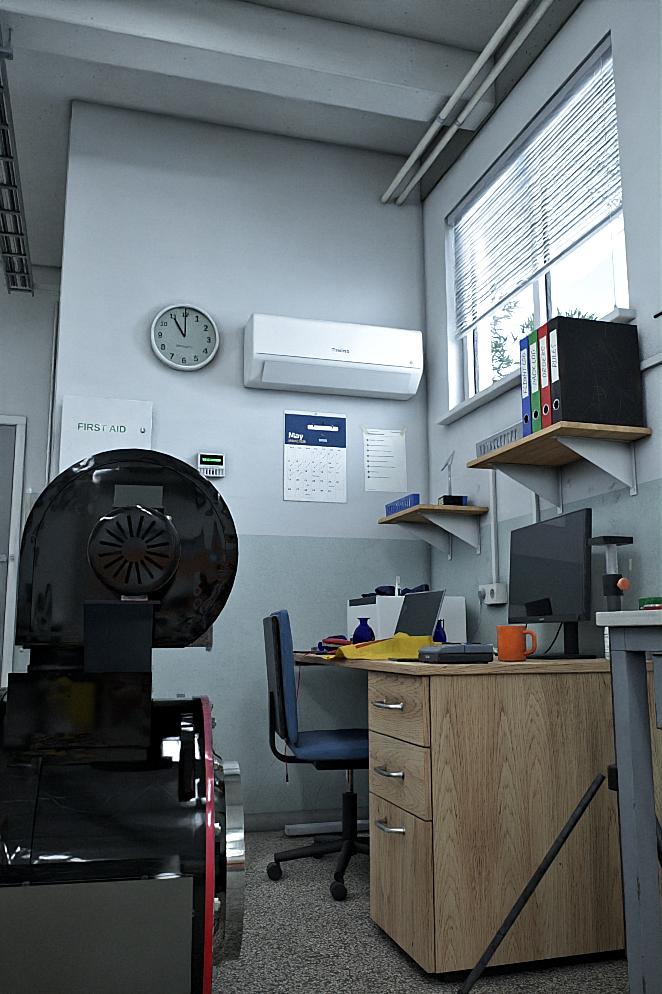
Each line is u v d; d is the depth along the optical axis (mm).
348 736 2932
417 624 2986
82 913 1130
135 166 3777
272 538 3691
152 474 1735
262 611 3628
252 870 2897
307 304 3915
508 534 3189
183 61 3158
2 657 5027
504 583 3181
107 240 3686
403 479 3916
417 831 2027
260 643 3604
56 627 1650
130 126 3800
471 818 2019
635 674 1364
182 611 1703
